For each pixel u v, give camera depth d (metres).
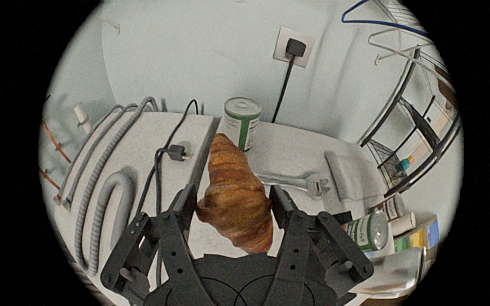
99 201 0.091
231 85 0.388
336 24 0.165
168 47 0.247
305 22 0.193
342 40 0.204
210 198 0.093
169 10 0.133
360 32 0.148
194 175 0.233
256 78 0.366
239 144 0.231
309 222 0.067
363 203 0.219
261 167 0.246
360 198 0.221
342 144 0.367
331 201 0.216
